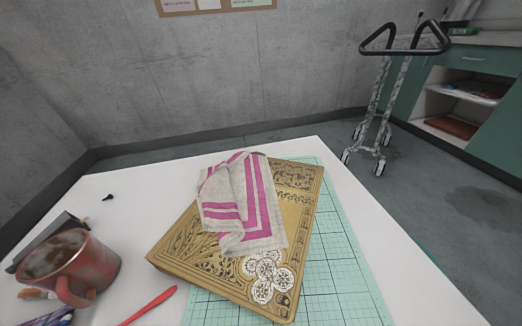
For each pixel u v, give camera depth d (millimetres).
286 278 254
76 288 261
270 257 279
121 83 1643
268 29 1633
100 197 473
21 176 1322
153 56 1573
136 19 1409
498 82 1600
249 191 393
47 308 281
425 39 1368
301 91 2060
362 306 254
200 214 352
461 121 1785
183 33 1522
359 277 282
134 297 285
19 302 291
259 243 297
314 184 398
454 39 1396
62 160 1639
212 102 1921
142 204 443
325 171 487
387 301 259
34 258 259
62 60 1462
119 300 283
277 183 409
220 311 260
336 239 334
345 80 2093
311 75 1973
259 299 237
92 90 1629
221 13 1493
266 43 1697
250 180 421
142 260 331
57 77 1521
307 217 332
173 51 1582
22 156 1351
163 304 275
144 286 297
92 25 1378
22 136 1375
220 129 2127
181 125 2001
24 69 1446
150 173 541
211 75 1762
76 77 1548
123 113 1800
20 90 1419
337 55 1903
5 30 1298
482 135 1356
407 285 272
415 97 1801
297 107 2172
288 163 465
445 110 1970
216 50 1646
